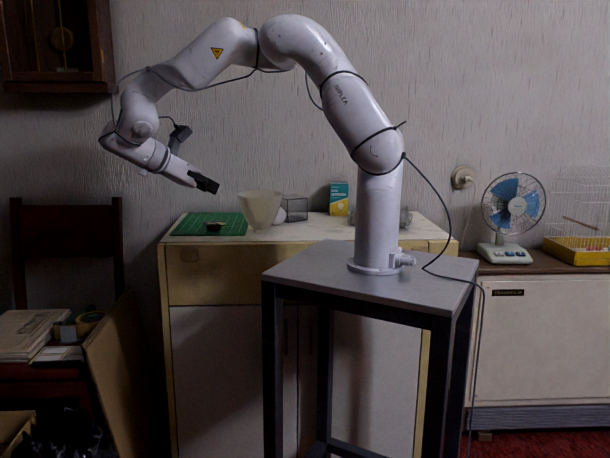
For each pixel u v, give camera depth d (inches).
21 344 53.92
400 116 65.08
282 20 36.26
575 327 63.72
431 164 66.90
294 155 65.67
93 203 65.95
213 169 65.61
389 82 63.91
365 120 34.66
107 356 54.66
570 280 62.06
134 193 65.89
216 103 63.50
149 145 43.48
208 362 54.48
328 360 52.48
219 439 57.02
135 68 61.94
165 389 73.46
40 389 51.48
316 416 56.89
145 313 70.26
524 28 63.06
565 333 63.87
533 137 66.67
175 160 45.09
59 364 51.19
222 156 65.23
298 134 65.01
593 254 61.62
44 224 63.57
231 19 38.43
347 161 66.23
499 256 62.49
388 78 63.78
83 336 57.43
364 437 57.93
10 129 63.04
